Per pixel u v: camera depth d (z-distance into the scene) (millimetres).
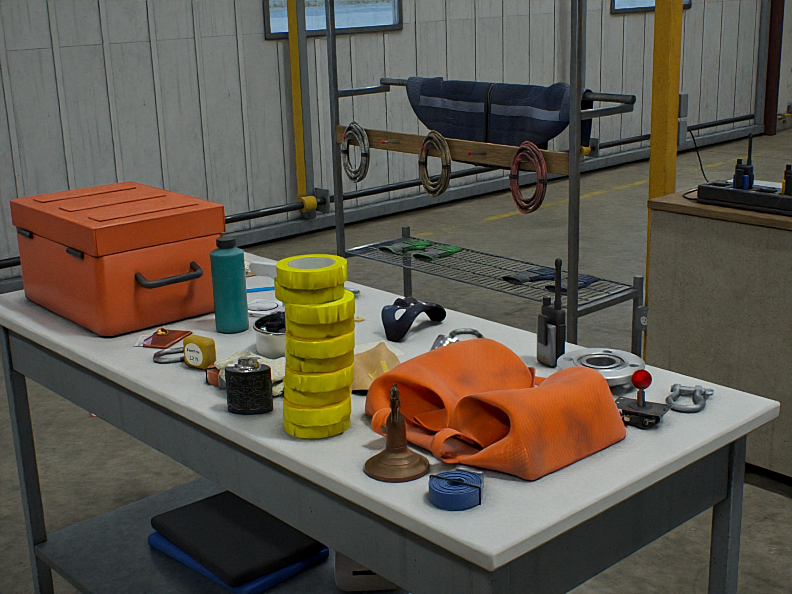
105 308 2415
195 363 2216
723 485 1989
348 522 1815
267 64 7036
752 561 3206
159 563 2825
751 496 3598
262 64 7011
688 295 3692
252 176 7123
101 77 6289
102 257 2384
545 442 1708
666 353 3811
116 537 2965
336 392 1862
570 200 3985
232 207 7064
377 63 7651
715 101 10590
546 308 2169
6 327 2639
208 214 2532
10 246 6115
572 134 3914
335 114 4896
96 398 2456
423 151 4449
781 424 3531
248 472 2024
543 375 2133
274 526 2851
